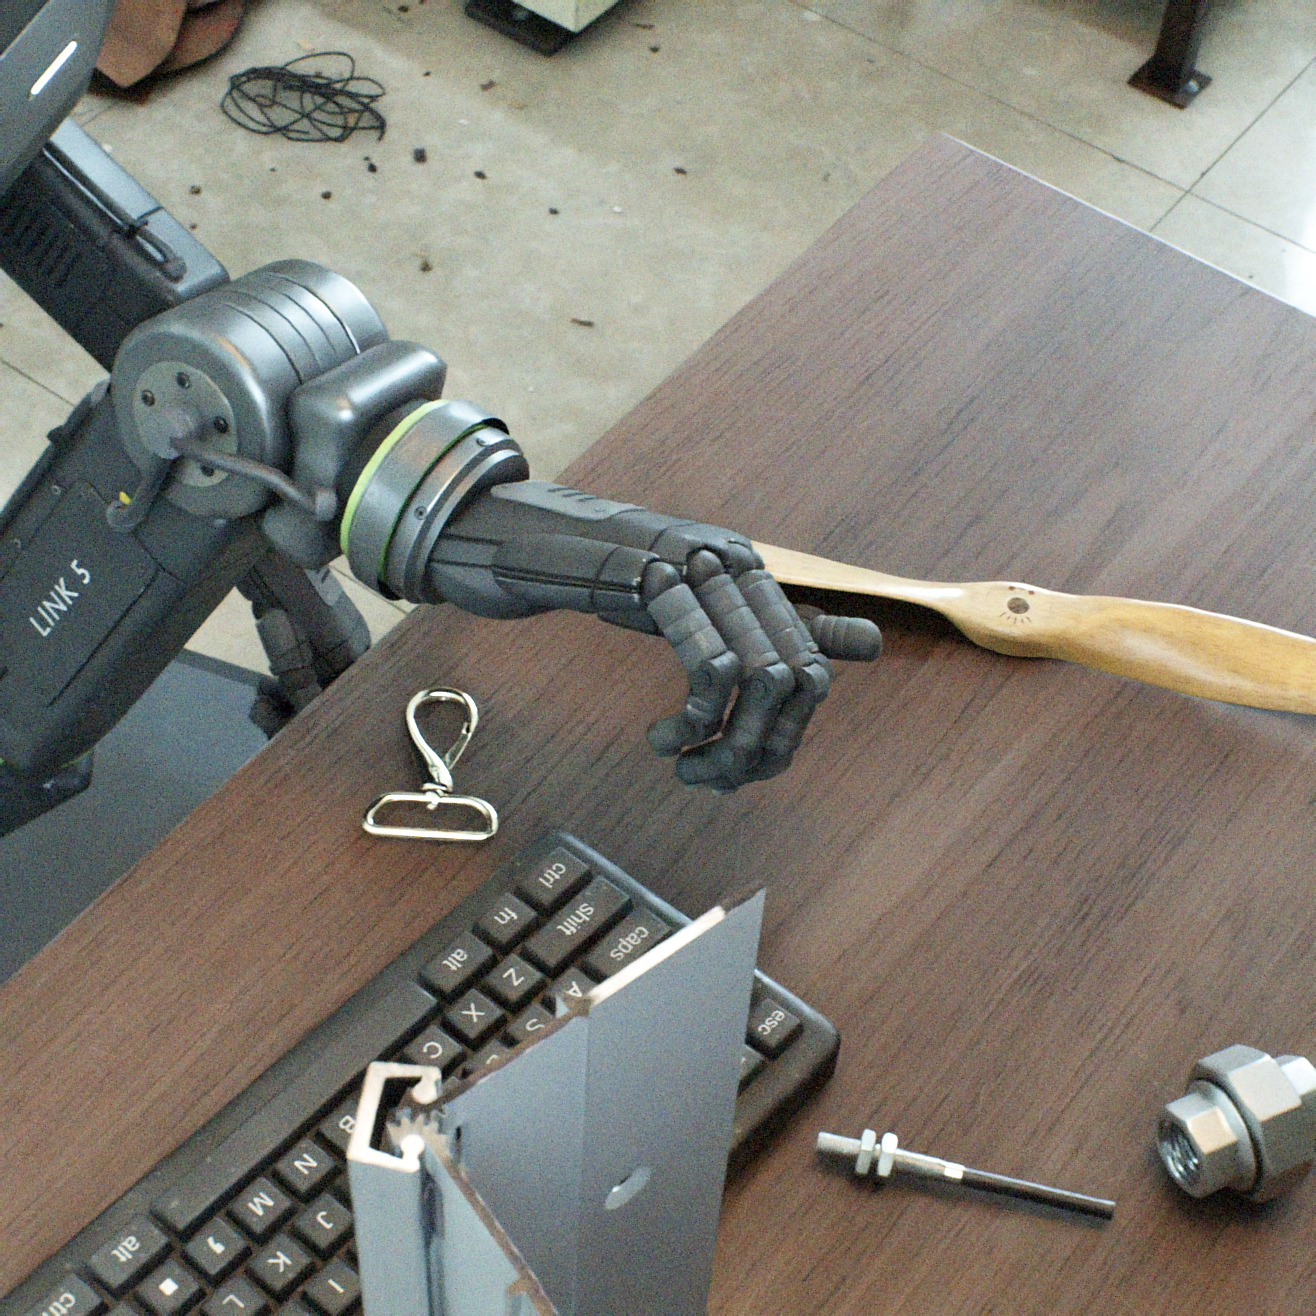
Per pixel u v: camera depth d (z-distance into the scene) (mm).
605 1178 499
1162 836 845
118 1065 773
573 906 792
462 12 2320
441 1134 424
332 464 753
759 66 2290
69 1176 749
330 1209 723
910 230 1031
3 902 1399
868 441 955
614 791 847
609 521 738
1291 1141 735
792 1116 770
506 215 2148
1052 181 2207
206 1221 726
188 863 821
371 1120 425
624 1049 463
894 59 2305
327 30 2295
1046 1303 738
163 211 1232
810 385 972
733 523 925
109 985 791
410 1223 435
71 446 812
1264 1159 733
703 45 2305
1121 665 885
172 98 2225
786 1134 769
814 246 1022
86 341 1227
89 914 807
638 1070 474
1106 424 966
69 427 823
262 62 2262
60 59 950
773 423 958
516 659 881
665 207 2163
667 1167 519
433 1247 453
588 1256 522
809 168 2204
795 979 804
